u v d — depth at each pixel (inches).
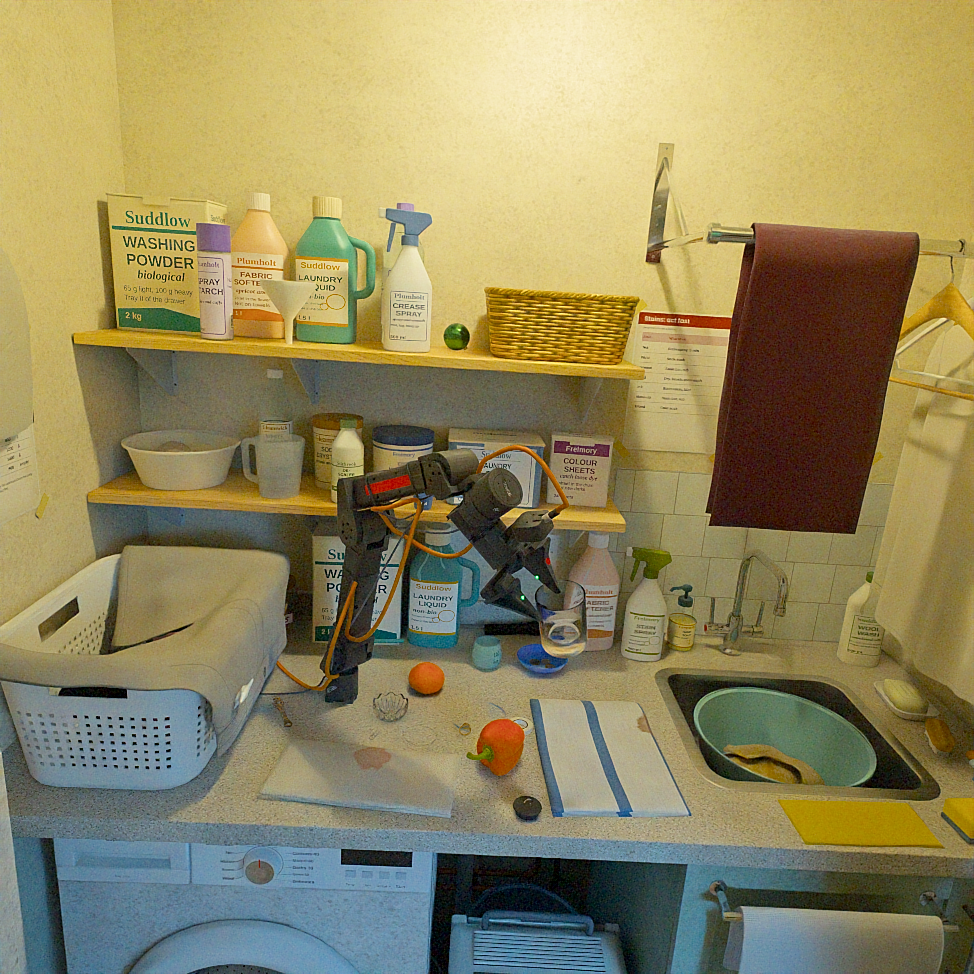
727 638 65.61
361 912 46.87
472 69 56.22
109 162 55.59
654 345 61.96
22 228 45.61
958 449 50.76
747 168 58.39
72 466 52.76
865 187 58.90
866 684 62.10
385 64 56.05
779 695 60.91
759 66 56.45
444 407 63.21
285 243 59.43
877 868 43.18
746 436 47.02
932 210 59.44
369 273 55.91
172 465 55.24
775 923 42.17
